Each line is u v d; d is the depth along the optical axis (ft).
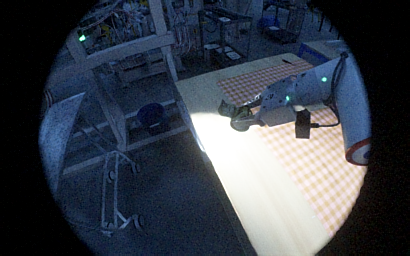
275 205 1.608
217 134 2.297
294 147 2.047
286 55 3.778
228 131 2.318
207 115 2.569
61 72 3.585
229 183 1.816
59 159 1.980
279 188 1.722
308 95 0.785
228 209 3.497
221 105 1.321
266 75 3.204
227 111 1.315
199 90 3.030
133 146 4.913
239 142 2.176
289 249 1.312
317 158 1.906
